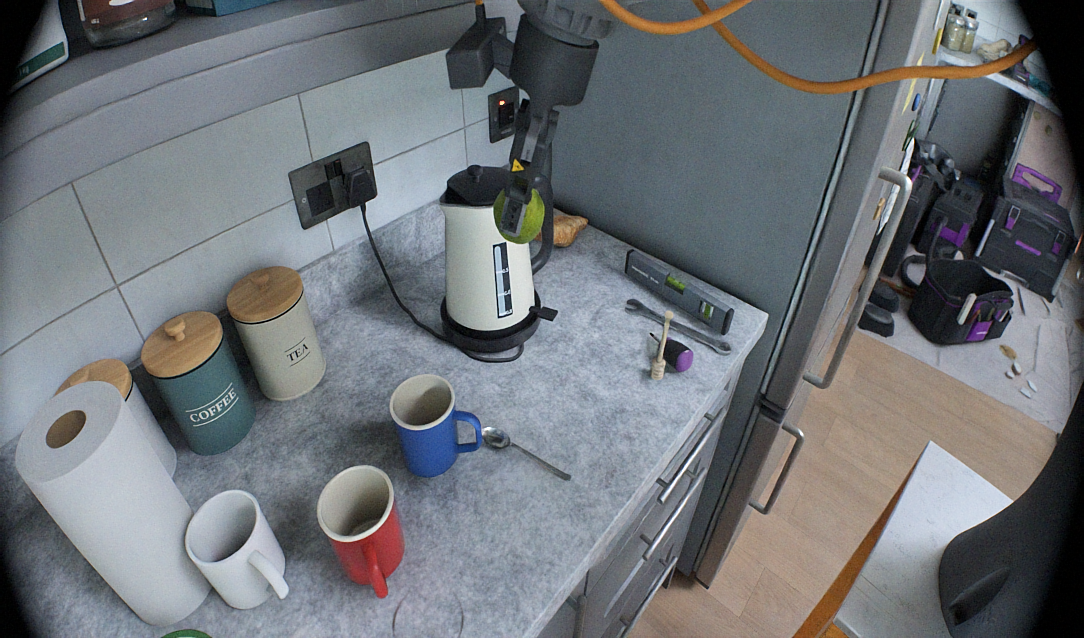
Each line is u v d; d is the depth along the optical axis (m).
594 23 0.386
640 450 0.683
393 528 0.530
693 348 0.828
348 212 0.846
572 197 1.159
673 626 1.396
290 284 0.696
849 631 0.565
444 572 0.563
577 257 1.020
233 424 0.668
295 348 0.708
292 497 0.628
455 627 0.521
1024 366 2.123
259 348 0.682
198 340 0.612
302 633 0.511
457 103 0.932
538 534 0.597
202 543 0.509
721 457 1.166
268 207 0.735
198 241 0.673
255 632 0.508
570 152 1.108
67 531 0.397
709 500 1.255
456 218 0.723
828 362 2.157
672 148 0.929
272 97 0.403
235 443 0.679
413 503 0.625
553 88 0.423
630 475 0.655
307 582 0.551
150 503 0.447
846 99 0.689
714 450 1.119
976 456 1.775
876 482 1.716
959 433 1.859
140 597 0.467
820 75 0.701
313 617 0.523
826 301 0.840
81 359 0.600
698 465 1.033
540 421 0.719
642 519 0.814
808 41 0.692
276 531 0.594
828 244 0.797
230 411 0.658
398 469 0.661
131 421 0.433
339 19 0.423
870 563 0.619
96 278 0.583
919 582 0.595
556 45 0.402
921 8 0.572
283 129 0.707
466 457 0.675
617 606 0.957
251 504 0.529
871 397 2.007
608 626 0.972
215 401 0.633
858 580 0.604
